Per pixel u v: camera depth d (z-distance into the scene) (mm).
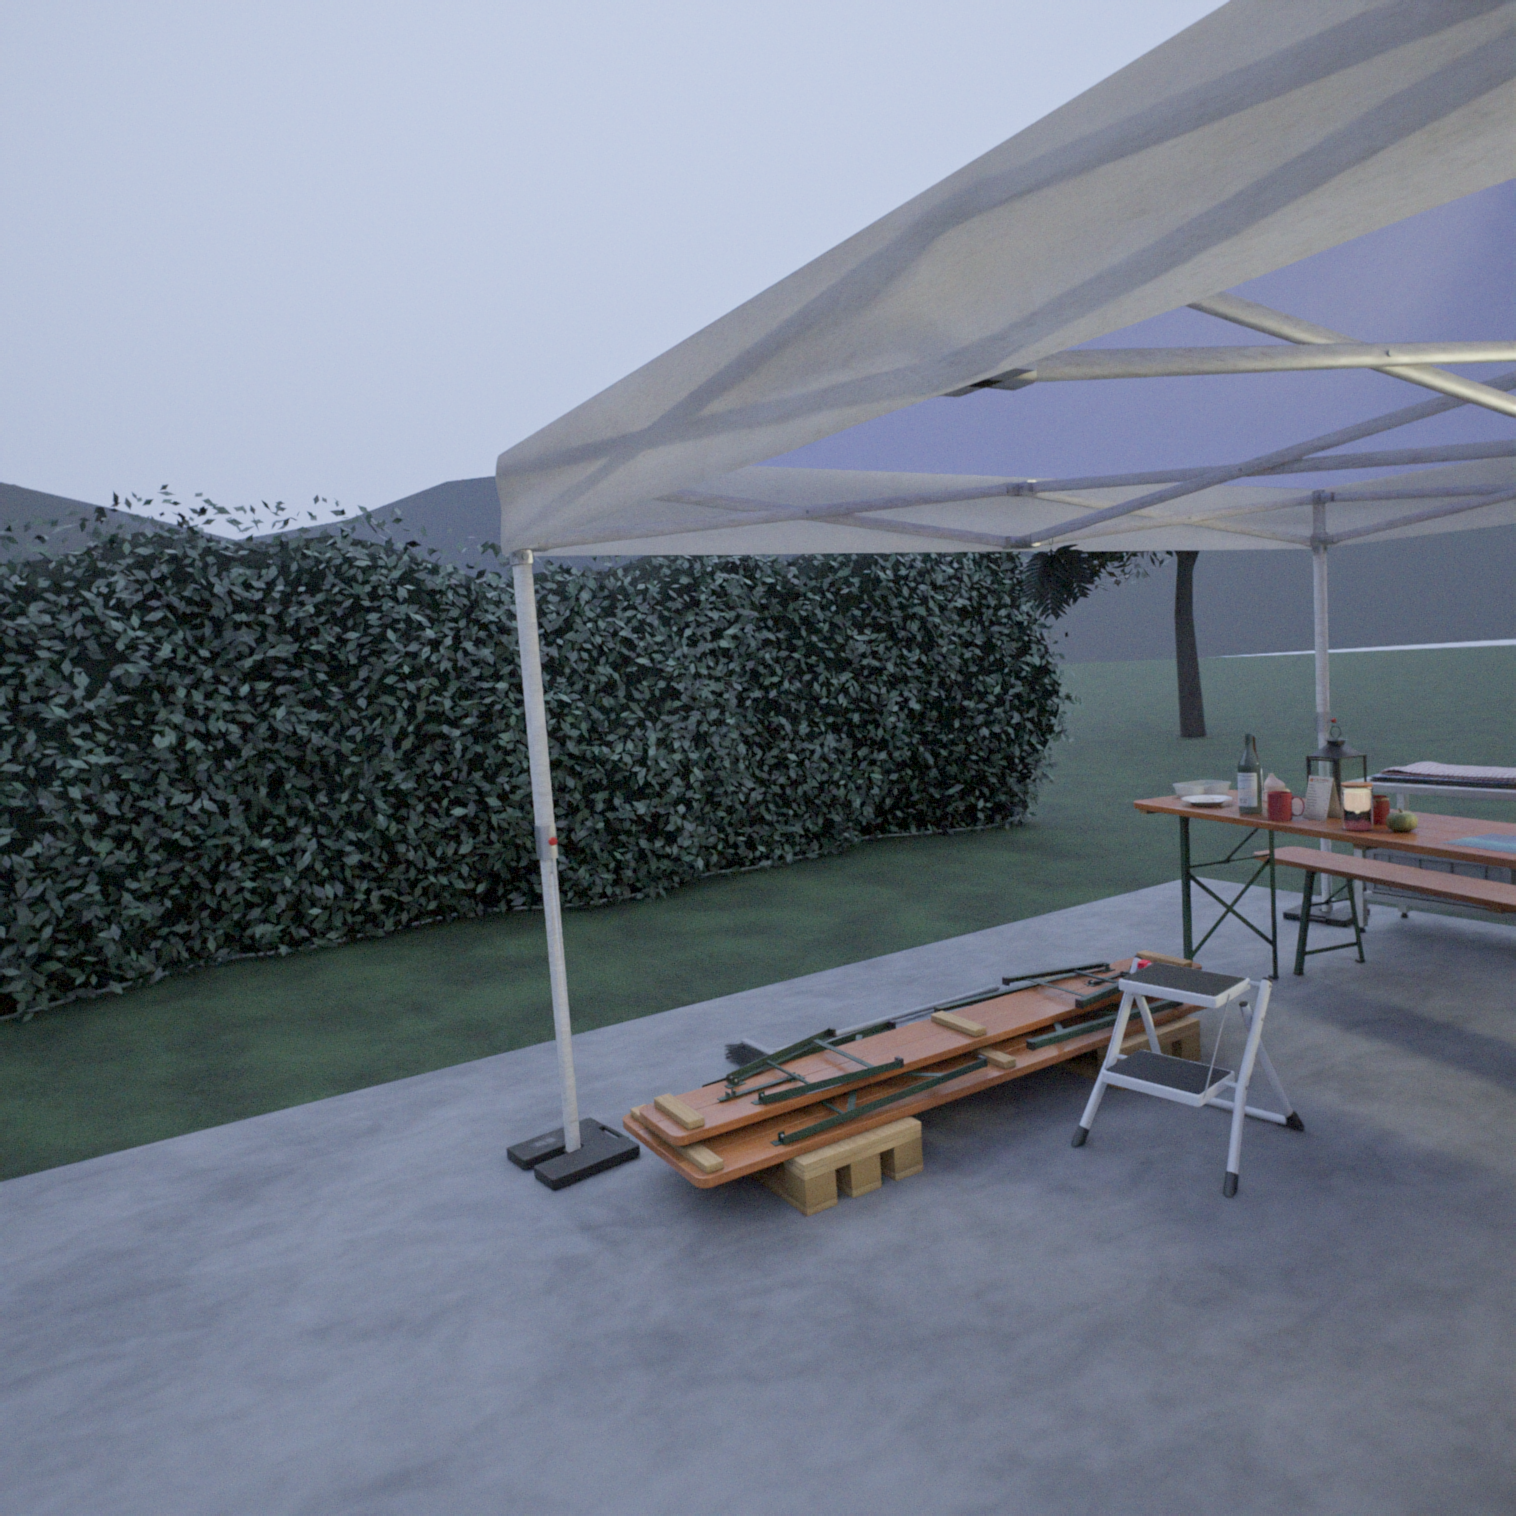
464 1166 3264
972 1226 2730
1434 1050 3628
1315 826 3682
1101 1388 2110
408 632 6090
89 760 5156
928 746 8352
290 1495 1976
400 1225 2934
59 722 5315
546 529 2778
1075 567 4024
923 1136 3252
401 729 6074
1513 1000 4039
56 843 4982
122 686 5432
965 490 3954
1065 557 4058
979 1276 2512
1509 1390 2028
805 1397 2142
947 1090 3158
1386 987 4276
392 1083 3984
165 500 5881
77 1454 2123
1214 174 1121
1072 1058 3707
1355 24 981
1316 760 3940
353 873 6174
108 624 5380
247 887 5964
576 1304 2511
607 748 6504
